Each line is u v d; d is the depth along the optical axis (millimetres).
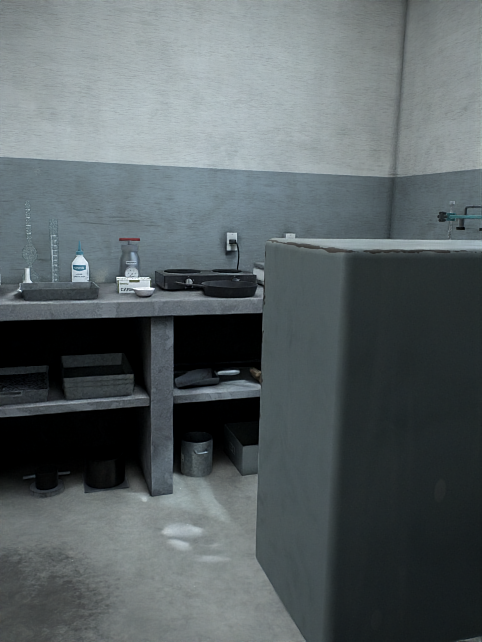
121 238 2815
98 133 2853
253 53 3021
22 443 2975
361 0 3153
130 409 3122
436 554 366
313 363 353
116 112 2862
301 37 3085
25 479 2766
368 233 3418
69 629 1785
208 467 2851
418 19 3145
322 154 3240
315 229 3307
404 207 3317
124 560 2140
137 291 2484
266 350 429
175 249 3075
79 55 2766
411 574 362
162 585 2002
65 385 2467
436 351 338
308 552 370
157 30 2855
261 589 1994
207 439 2932
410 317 328
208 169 3054
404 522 353
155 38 2859
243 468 2848
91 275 2963
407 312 327
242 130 3074
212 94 2992
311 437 360
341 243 362
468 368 348
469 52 2781
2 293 2520
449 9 2907
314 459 356
